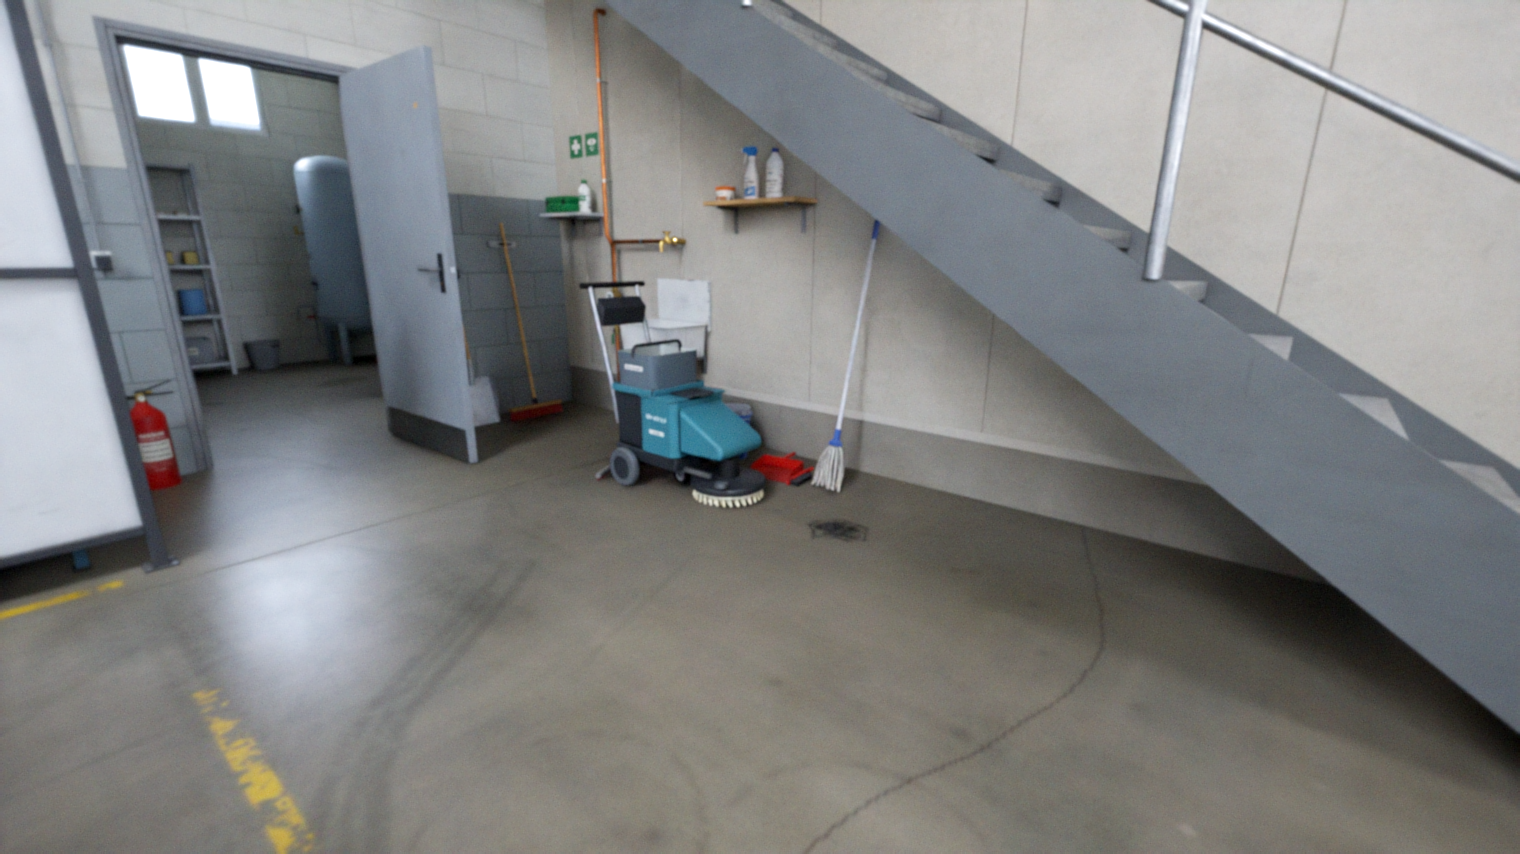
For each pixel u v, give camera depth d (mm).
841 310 3426
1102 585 2334
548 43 4496
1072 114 2569
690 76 3756
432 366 3621
